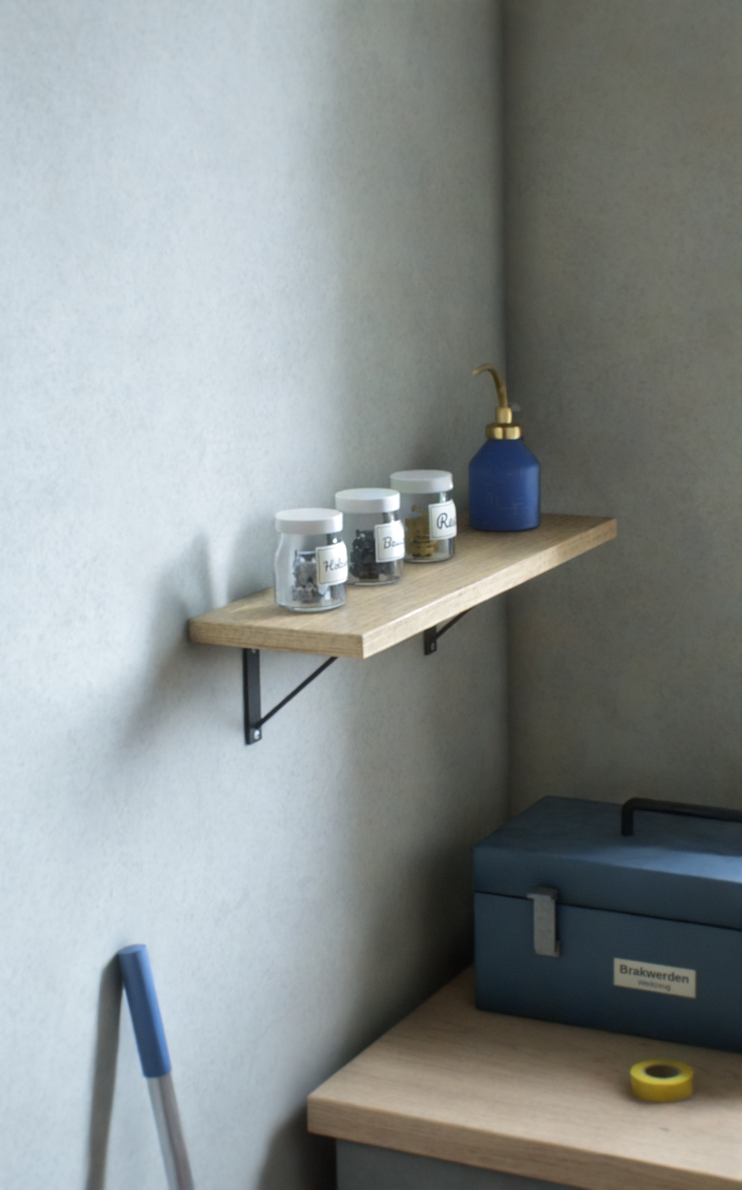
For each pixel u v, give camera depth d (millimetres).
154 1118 2081
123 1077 2090
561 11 2620
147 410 2044
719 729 2698
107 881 2042
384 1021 2569
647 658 2723
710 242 2593
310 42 2257
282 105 2217
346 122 2335
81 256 1936
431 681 2613
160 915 2127
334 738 2411
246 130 2161
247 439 2205
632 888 2453
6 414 1858
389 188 2431
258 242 2196
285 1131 2378
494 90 2648
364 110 2368
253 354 2203
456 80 2556
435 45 2503
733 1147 2221
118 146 1973
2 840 1896
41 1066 1971
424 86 2487
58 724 1956
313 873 2391
